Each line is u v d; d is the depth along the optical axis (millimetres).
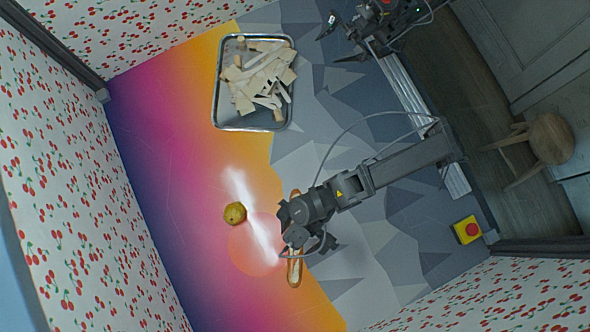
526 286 782
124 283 868
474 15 2011
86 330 623
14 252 201
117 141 1262
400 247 1187
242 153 1248
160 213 1216
